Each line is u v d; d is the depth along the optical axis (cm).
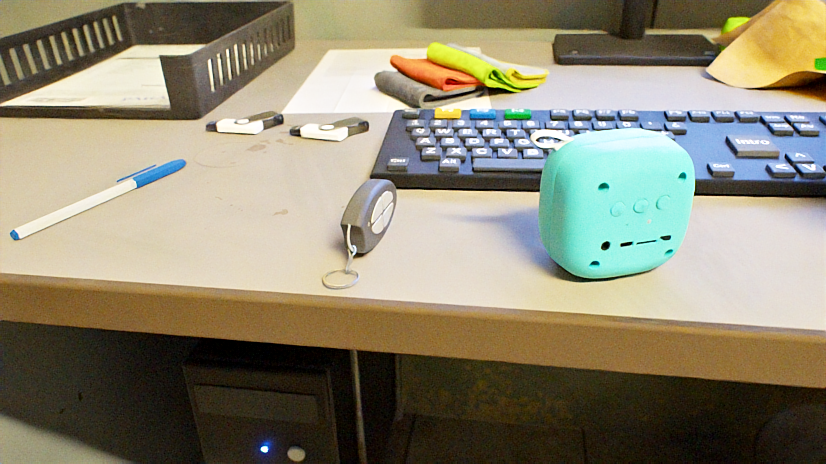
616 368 33.8
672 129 52.0
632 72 77.0
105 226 44.1
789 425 89.5
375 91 72.4
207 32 94.4
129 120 65.3
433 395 129.8
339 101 69.2
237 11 92.6
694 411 121.2
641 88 70.8
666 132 51.4
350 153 55.3
